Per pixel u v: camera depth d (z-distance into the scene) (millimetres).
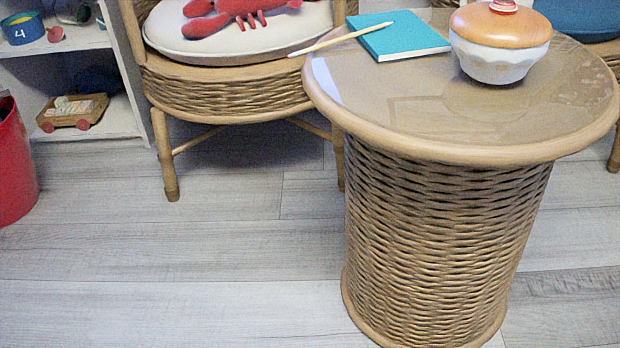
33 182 1148
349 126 502
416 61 603
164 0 1098
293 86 938
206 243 1038
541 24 483
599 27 892
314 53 640
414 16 691
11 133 1030
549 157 442
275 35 900
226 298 916
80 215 1138
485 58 492
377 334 807
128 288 948
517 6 518
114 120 1380
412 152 462
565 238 973
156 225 1094
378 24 647
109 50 1520
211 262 993
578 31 890
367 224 673
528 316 832
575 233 982
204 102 941
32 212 1157
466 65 532
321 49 650
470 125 479
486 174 524
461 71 574
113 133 1324
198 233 1065
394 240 642
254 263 984
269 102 940
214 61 912
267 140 1343
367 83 563
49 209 1163
